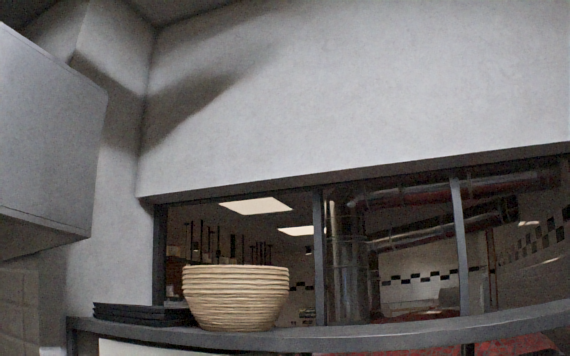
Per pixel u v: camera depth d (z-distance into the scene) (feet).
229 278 2.672
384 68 3.654
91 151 2.785
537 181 7.229
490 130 3.145
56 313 2.980
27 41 2.176
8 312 2.961
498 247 15.546
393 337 2.107
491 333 1.906
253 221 17.483
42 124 2.328
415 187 8.341
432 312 12.901
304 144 3.740
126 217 4.136
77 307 3.241
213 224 18.033
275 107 3.959
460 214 3.414
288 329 2.982
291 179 3.802
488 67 3.281
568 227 6.605
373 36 3.787
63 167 2.497
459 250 3.334
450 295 23.544
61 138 2.497
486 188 7.744
